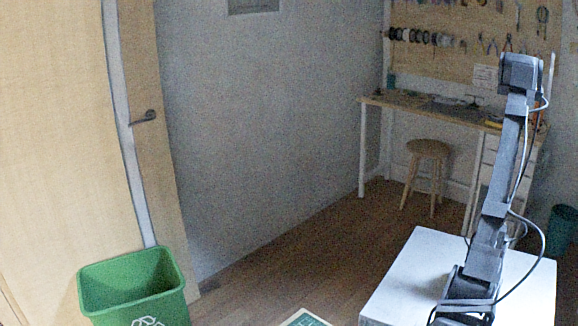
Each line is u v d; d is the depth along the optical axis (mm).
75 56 1093
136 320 1175
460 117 2020
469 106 2170
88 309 1153
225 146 1851
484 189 2152
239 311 1763
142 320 1189
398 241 2239
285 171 2227
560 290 1662
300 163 2307
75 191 1225
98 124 1233
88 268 1291
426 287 878
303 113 2202
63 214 1206
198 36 1559
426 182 2771
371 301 852
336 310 1754
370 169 2952
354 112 2579
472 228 2191
